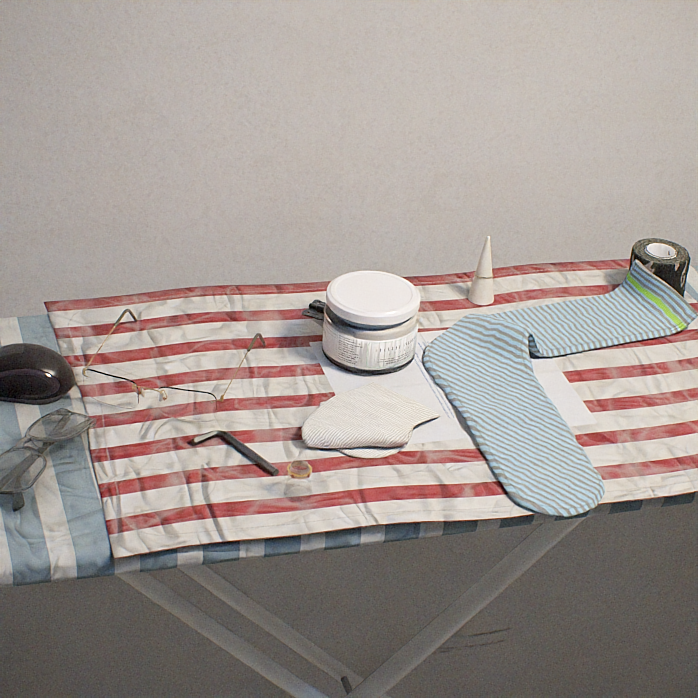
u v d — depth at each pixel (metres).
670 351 1.660
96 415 1.499
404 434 1.476
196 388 1.548
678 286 1.722
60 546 1.343
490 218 1.831
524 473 1.456
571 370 1.618
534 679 2.221
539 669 2.214
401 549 2.039
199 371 1.572
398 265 1.829
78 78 1.618
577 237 1.875
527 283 1.754
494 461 1.469
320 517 1.397
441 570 2.074
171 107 1.661
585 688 2.259
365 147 1.744
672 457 1.504
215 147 1.697
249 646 1.618
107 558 1.343
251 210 1.746
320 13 1.653
